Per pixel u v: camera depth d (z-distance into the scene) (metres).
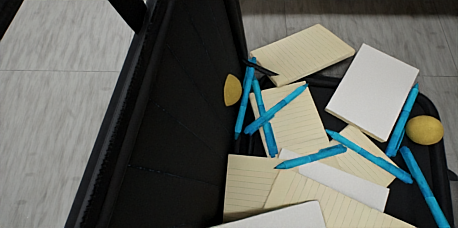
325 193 0.301
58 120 0.408
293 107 0.379
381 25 0.469
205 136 0.248
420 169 0.365
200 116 0.227
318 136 0.365
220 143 0.311
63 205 0.363
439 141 0.378
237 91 0.312
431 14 0.477
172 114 0.171
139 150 0.135
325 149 0.342
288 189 0.309
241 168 0.333
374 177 0.351
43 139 0.397
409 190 0.354
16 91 0.427
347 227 0.287
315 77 0.417
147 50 0.115
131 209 0.133
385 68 0.402
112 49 0.455
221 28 0.266
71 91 0.426
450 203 0.347
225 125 0.330
